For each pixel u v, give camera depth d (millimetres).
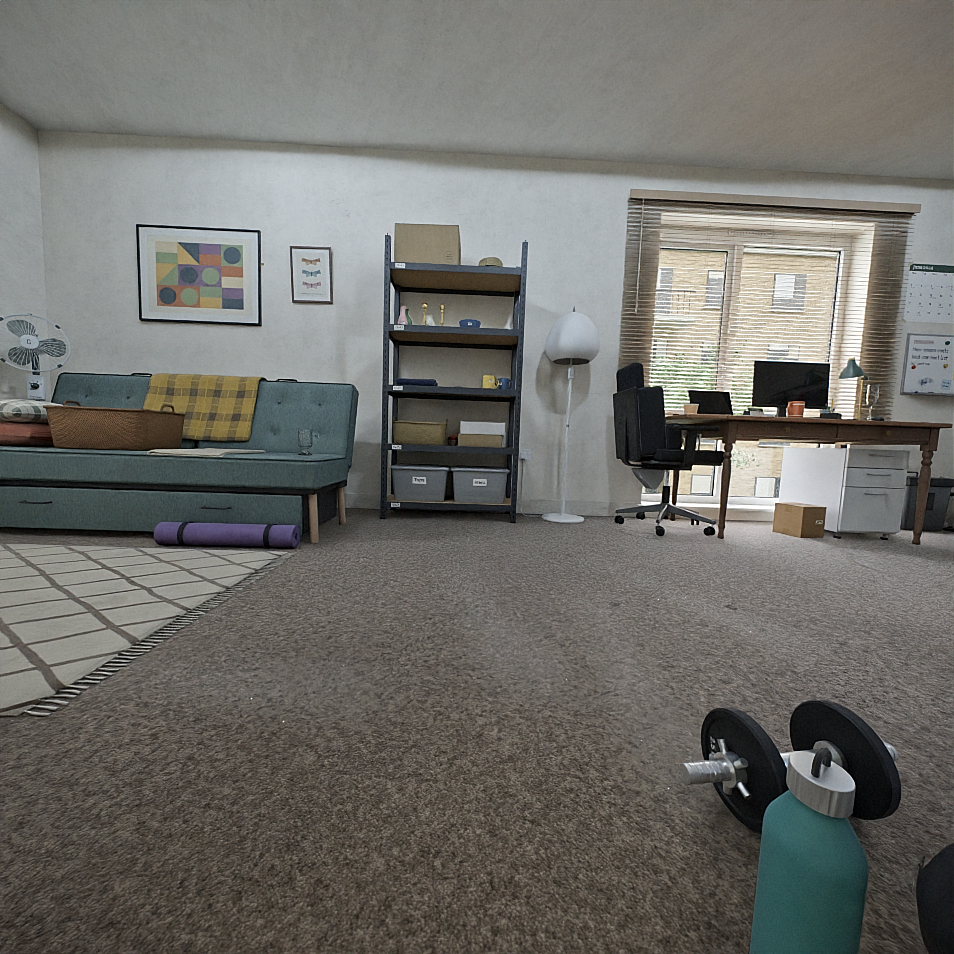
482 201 2931
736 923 452
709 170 2949
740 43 2055
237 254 2910
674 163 2930
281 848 515
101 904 447
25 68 2346
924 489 2460
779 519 2702
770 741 545
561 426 3083
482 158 2906
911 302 3064
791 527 2622
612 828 559
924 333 3087
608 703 833
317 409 2480
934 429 2423
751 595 1498
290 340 2983
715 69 2199
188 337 2964
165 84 2420
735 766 566
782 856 356
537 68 2231
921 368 3095
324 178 2893
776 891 361
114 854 501
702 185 2957
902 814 598
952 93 2292
